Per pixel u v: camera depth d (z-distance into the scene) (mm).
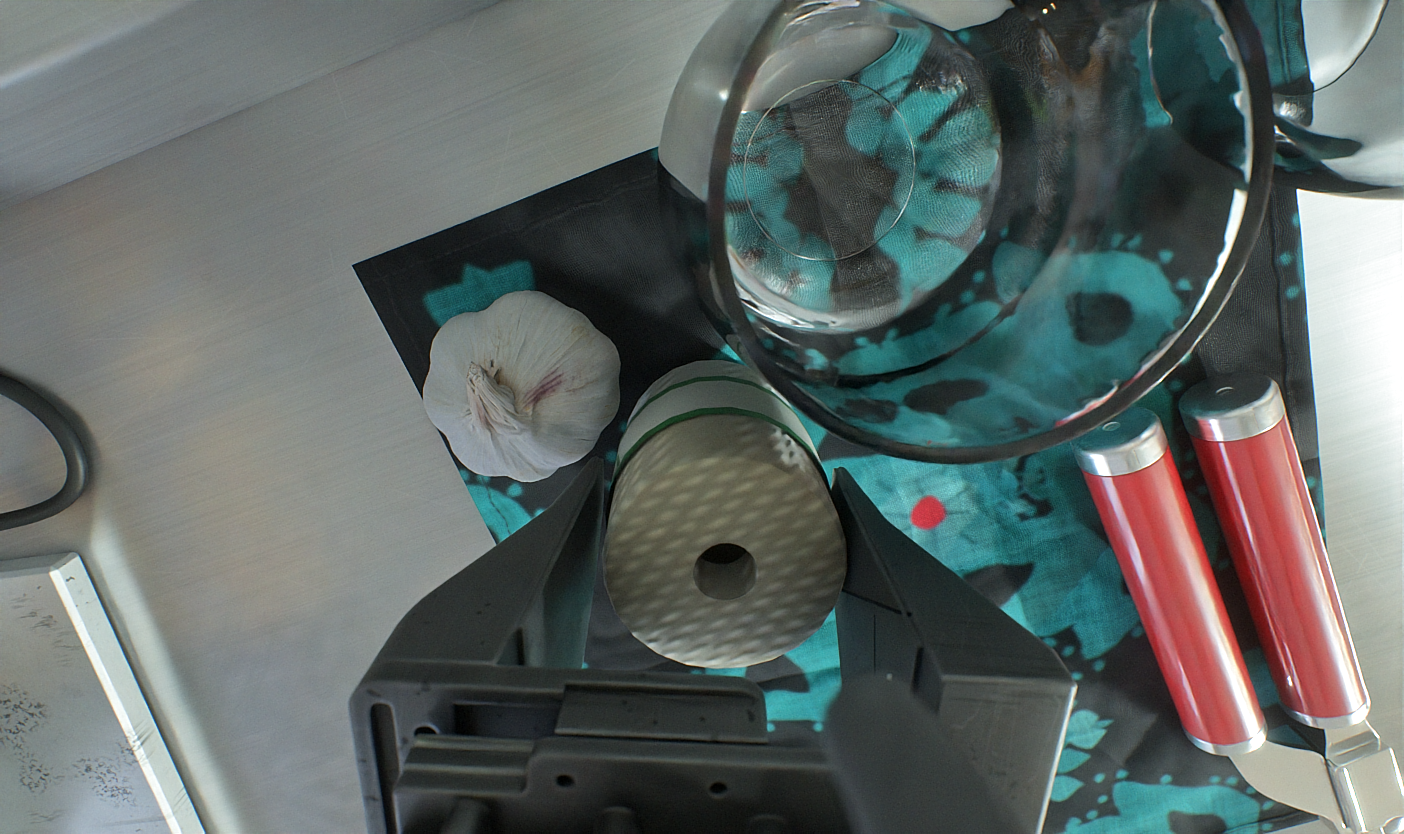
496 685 109
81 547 244
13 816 264
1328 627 230
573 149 207
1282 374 229
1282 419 210
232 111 198
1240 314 223
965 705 115
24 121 147
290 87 196
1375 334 227
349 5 153
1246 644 261
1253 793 283
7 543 244
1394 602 258
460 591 130
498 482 237
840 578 164
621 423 231
